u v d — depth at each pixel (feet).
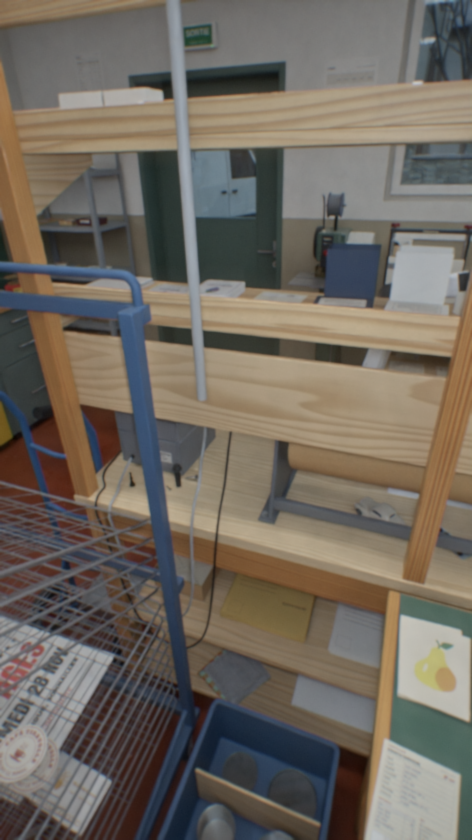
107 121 2.423
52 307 2.757
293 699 4.751
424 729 2.264
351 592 3.409
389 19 7.928
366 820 1.962
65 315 3.294
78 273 2.540
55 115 2.507
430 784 2.066
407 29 8.127
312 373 2.713
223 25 8.817
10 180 2.642
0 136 2.534
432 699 2.346
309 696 4.774
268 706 4.716
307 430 2.920
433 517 2.731
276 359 2.753
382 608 3.375
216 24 8.786
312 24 8.332
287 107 2.103
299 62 8.675
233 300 2.665
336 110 2.042
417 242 9.441
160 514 3.120
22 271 2.677
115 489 3.957
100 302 2.617
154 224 11.470
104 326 11.647
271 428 3.013
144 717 5.075
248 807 4.045
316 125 2.096
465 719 2.261
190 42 9.010
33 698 3.588
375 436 2.768
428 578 3.062
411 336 2.405
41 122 2.555
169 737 4.895
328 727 4.531
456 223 9.036
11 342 9.378
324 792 4.344
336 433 2.855
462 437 2.424
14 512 8.079
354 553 3.267
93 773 3.446
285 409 2.903
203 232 11.587
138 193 11.057
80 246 12.358
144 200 11.051
